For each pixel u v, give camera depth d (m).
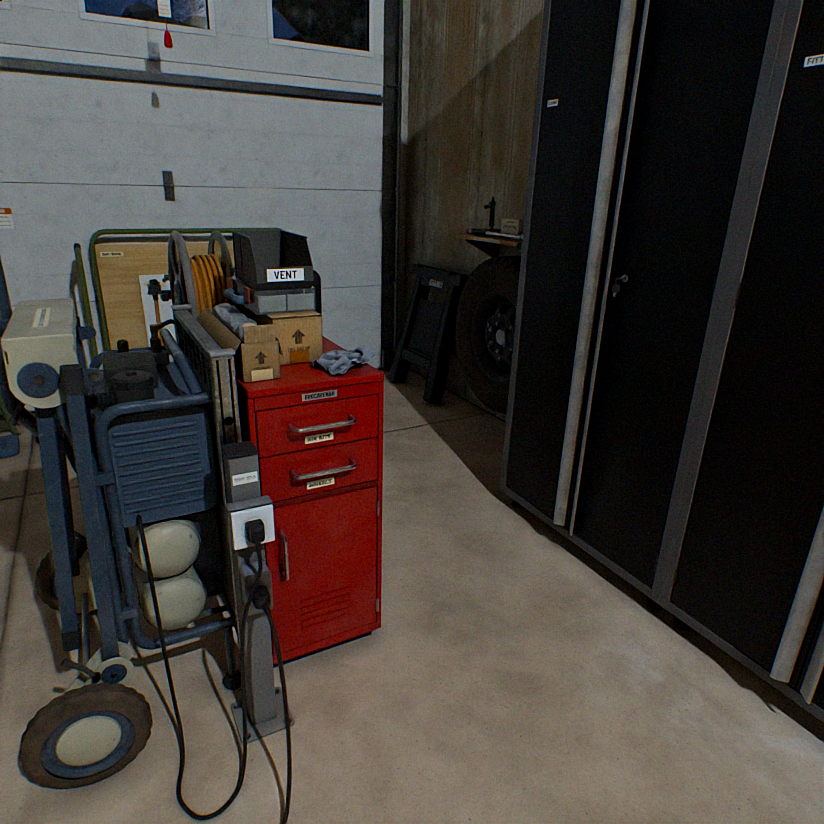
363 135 3.655
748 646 1.547
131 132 3.085
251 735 1.395
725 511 1.549
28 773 1.194
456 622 1.787
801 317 1.311
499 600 1.888
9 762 1.321
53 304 1.333
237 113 3.288
